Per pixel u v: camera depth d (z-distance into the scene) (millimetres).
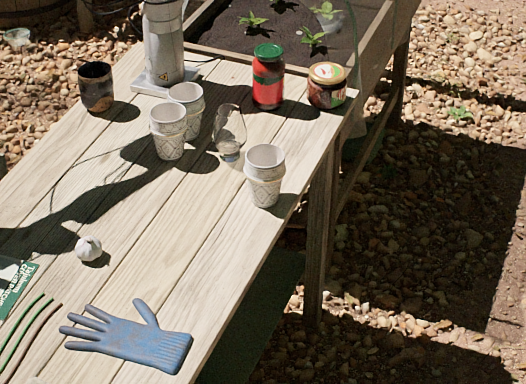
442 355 2433
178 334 1487
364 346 2481
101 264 1632
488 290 2634
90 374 1428
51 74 3566
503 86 3537
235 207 1762
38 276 1604
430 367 2412
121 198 1780
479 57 3731
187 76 2105
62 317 1526
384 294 2635
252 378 2384
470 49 3762
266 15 2525
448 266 2745
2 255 1642
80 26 3816
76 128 1968
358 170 2802
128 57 2207
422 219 2913
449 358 2432
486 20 4012
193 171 1850
